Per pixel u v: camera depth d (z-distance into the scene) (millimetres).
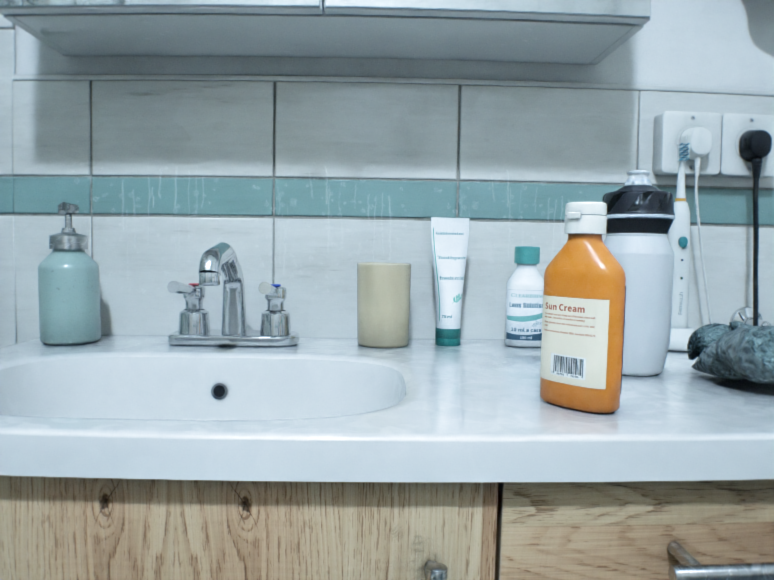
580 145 845
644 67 848
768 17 847
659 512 421
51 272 732
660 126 824
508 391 536
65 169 832
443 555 420
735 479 406
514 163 844
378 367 676
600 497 420
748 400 507
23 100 824
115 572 416
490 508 419
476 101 837
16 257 839
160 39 764
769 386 563
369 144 839
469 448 401
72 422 418
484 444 401
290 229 845
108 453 396
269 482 414
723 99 844
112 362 695
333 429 416
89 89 826
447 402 495
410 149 840
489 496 418
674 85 851
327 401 699
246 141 835
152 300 848
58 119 827
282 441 398
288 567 419
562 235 853
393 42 771
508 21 692
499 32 728
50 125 827
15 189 833
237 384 705
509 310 788
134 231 841
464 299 857
